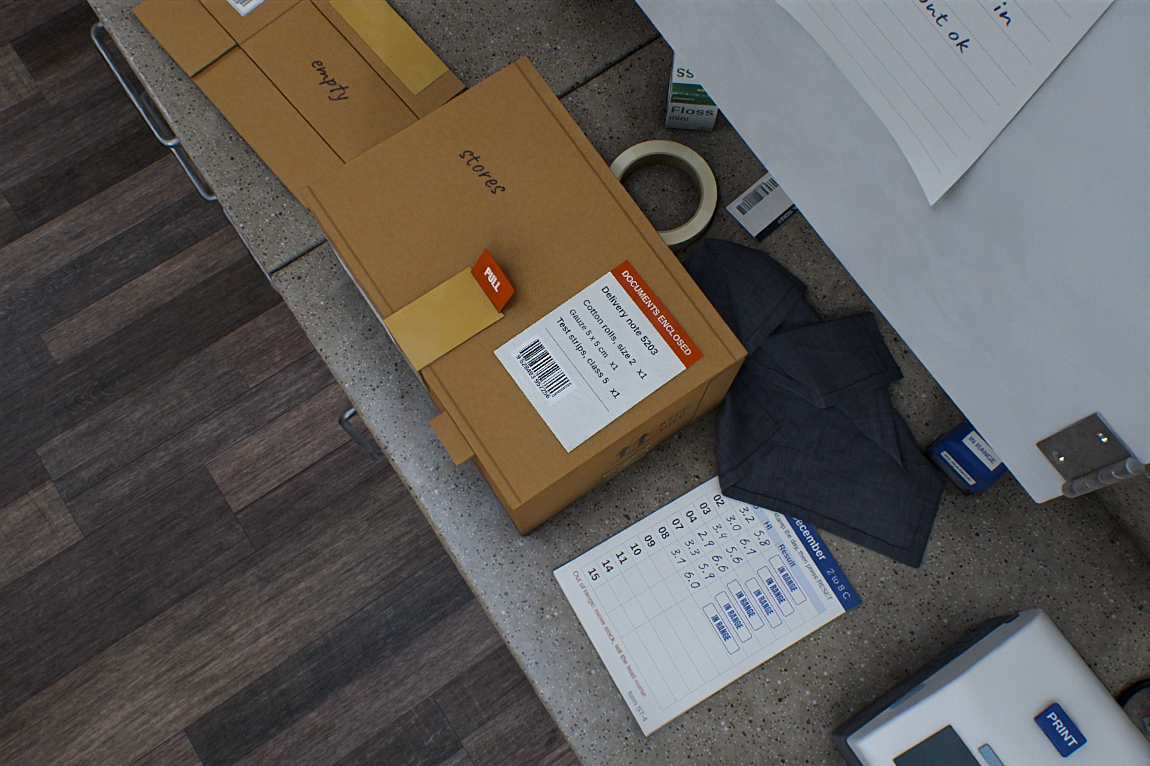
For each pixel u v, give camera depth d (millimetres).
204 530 1839
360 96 1027
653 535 923
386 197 840
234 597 1810
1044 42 332
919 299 491
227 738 1753
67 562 1826
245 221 1002
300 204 1007
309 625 1797
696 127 1019
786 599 909
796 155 515
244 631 1795
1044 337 423
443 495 935
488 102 861
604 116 1029
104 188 2003
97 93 2053
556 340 809
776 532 924
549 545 923
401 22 1047
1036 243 393
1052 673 773
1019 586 914
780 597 910
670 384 800
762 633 902
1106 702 774
